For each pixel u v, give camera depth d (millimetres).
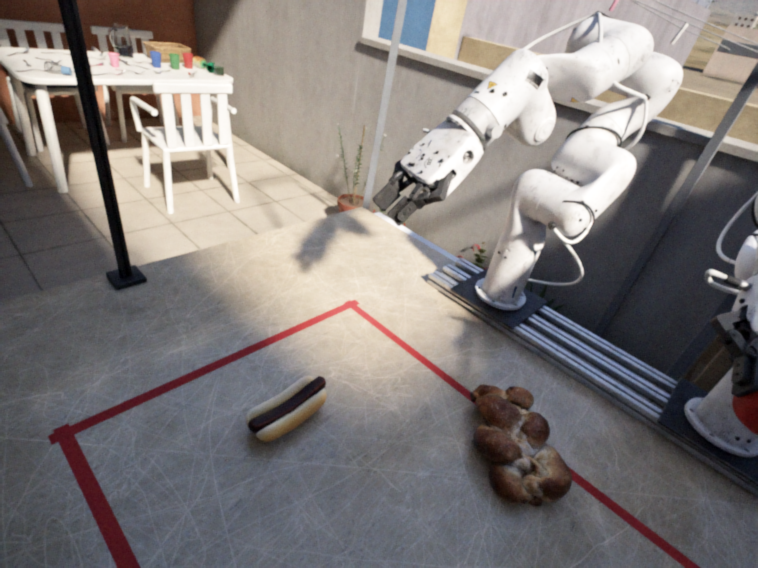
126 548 523
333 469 650
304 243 1181
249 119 4142
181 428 664
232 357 799
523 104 634
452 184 640
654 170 1960
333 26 3032
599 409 847
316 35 3174
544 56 734
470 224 2743
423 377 838
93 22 3741
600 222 2191
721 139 1719
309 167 3723
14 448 599
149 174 3137
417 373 845
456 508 632
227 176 3579
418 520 609
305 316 929
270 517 579
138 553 521
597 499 684
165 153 2737
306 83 3413
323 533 573
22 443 607
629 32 741
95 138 750
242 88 4060
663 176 1943
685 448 795
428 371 854
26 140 3211
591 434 791
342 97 3185
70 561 504
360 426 721
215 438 660
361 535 579
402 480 654
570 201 817
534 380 884
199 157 3810
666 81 818
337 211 3384
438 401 795
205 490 594
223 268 1023
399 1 1446
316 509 597
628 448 779
